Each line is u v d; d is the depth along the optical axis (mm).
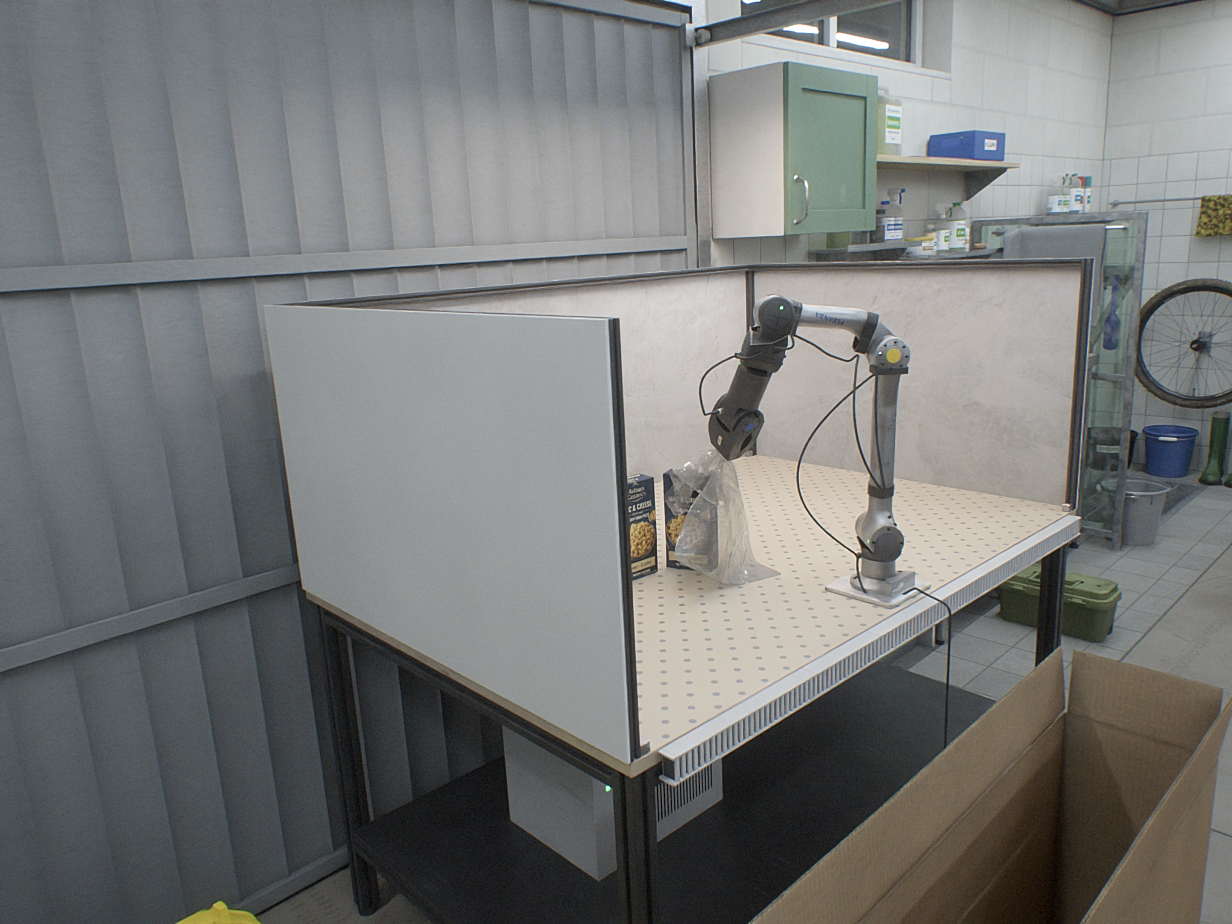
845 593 1775
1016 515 2212
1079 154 5199
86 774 1850
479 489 1377
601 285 2418
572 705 1310
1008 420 2320
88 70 1691
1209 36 4989
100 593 1824
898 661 3245
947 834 1103
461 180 2293
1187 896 1195
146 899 1970
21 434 1687
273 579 2056
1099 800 1350
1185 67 5093
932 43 4062
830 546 2060
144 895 1966
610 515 1166
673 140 2812
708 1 2875
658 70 2728
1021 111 4587
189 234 1845
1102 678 1317
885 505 1744
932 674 3139
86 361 1748
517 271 2454
